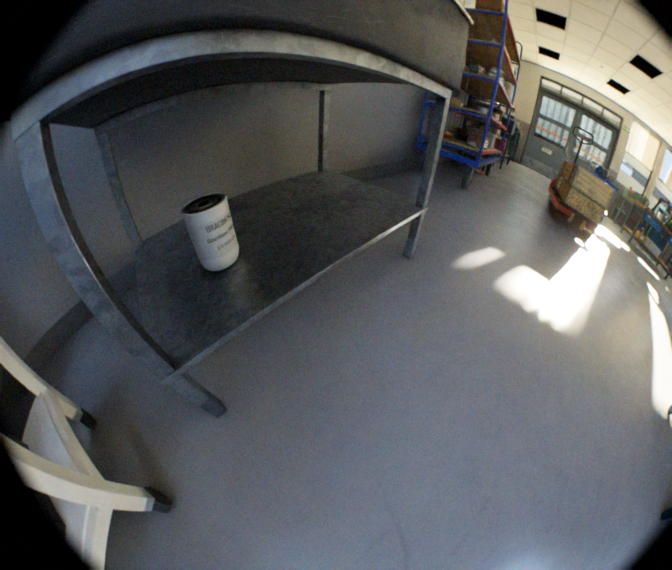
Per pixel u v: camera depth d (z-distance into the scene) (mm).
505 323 644
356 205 662
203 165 649
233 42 110
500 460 339
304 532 231
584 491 199
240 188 838
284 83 537
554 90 2957
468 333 609
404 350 559
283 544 202
